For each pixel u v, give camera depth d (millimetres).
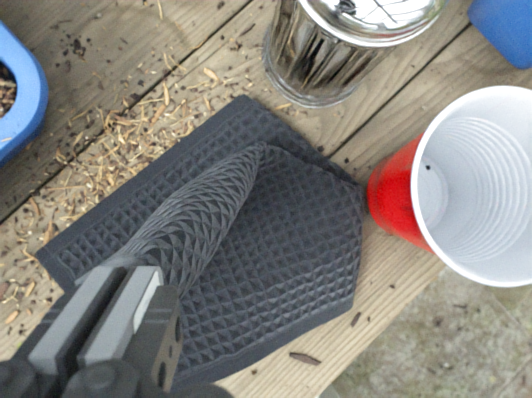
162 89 309
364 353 1140
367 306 324
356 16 184
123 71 306
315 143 321
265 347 279
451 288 1168
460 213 306
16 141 231
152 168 303
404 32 191
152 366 87
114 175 305
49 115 301
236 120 304
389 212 266
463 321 1171
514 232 252
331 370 320
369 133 325
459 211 308
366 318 323
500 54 338
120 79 306
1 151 229
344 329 322
